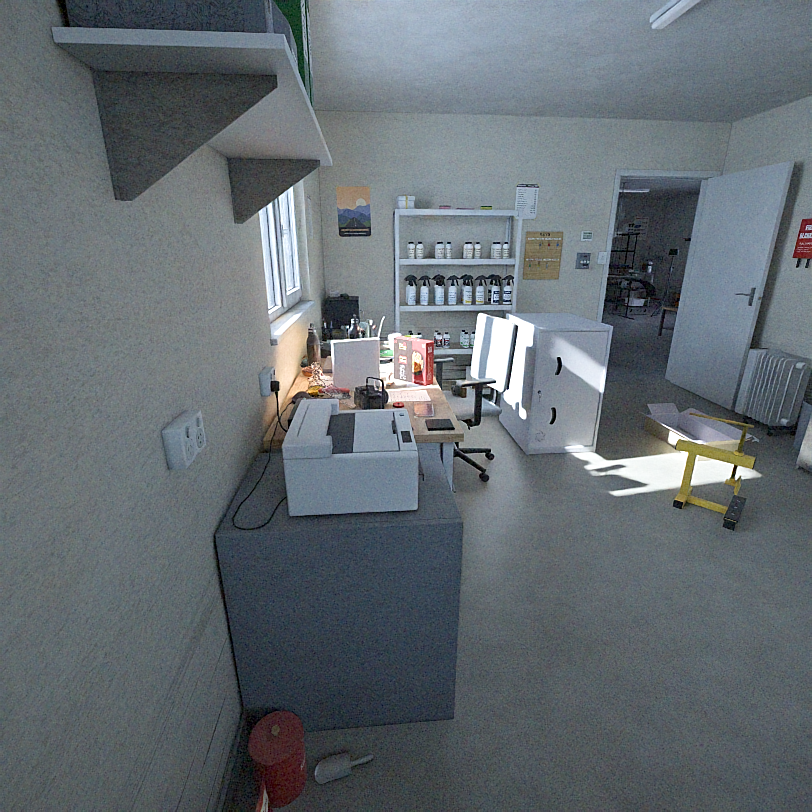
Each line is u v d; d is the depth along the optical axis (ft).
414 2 7.012
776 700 4.712
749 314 12.486
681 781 3.992
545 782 3.992
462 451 9.818
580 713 4.594
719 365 13.657
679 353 15.519
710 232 13.920
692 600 6.081
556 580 6.461
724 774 4.042
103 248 2.251
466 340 13.924
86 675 2.018
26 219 1.739
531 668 5.096
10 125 1.668
